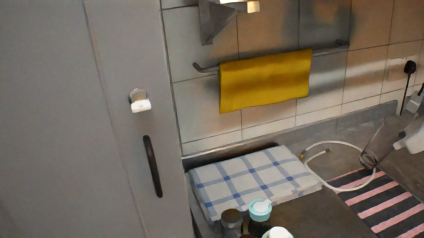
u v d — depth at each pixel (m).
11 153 0.340
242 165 0.942
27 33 0.290
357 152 0.983
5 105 0.314
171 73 0.835
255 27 0.847
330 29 0.923
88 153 0.373
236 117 0.963
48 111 0.334
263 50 0.887
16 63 0.299
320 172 0.917
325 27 0.915
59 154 0.361
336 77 1.016
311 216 0.768
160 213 0.452
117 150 0.384
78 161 0.373
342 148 1.012
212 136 0.968
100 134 0.367
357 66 1.024
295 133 1.045
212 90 0.896
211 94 0.901
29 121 0.331
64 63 0.317
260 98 0.864
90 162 0.379
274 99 0.879
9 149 0.338
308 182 0.844
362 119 1.124
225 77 0.801
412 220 0.702
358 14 0.930
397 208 0.745
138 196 0.426
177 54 0.816
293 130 1.036
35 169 0.360
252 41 0.864
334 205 0.791
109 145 0.377
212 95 0.903
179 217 0.467
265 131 1.024
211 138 0.970
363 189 0.826
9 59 0.295
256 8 0.510
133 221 0.444
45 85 0.320
